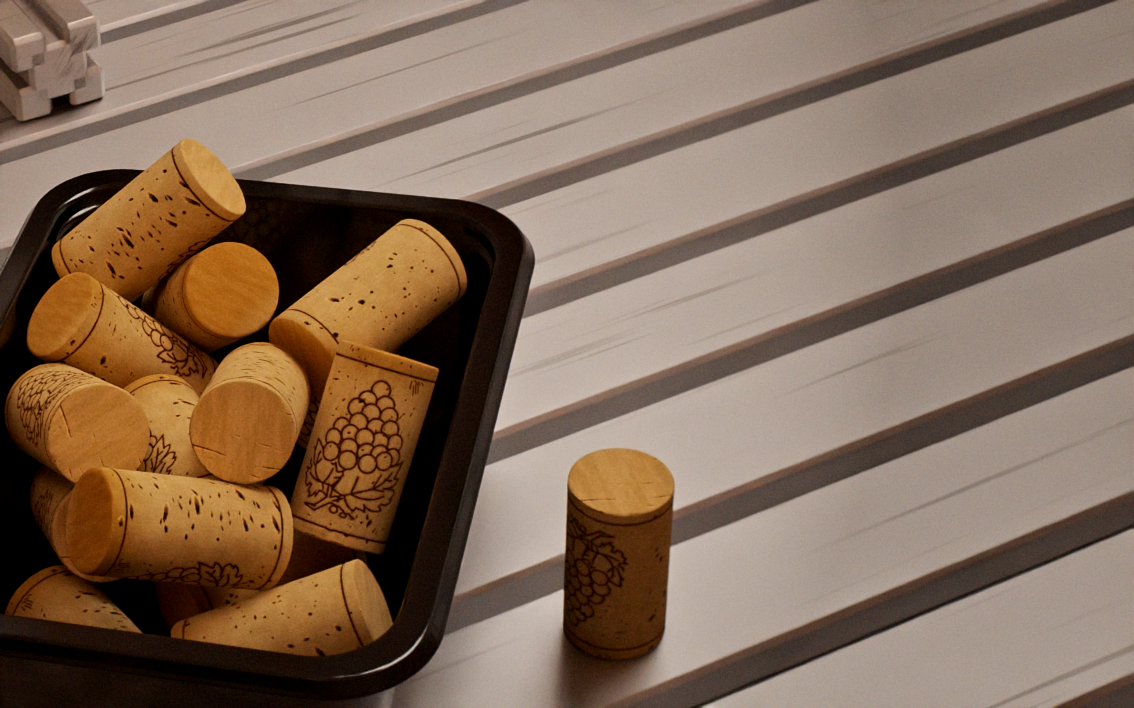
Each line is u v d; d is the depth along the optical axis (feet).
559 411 2.304
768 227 2.535
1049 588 2.081
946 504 2.168
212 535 1.932
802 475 2.227
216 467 1.970
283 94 2.748
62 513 2.020
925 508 2.166
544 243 2.503
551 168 2.605
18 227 2.587
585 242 2.499
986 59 2.706
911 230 2.478
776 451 2.237
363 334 2.075
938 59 2.756
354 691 1.783
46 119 2.742
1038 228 2.466
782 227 2.496
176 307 2.174
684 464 2.232
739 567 2.126
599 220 2.526
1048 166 2.545
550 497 2.210
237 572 1.952
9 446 2.141
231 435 1.964
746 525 2.165
